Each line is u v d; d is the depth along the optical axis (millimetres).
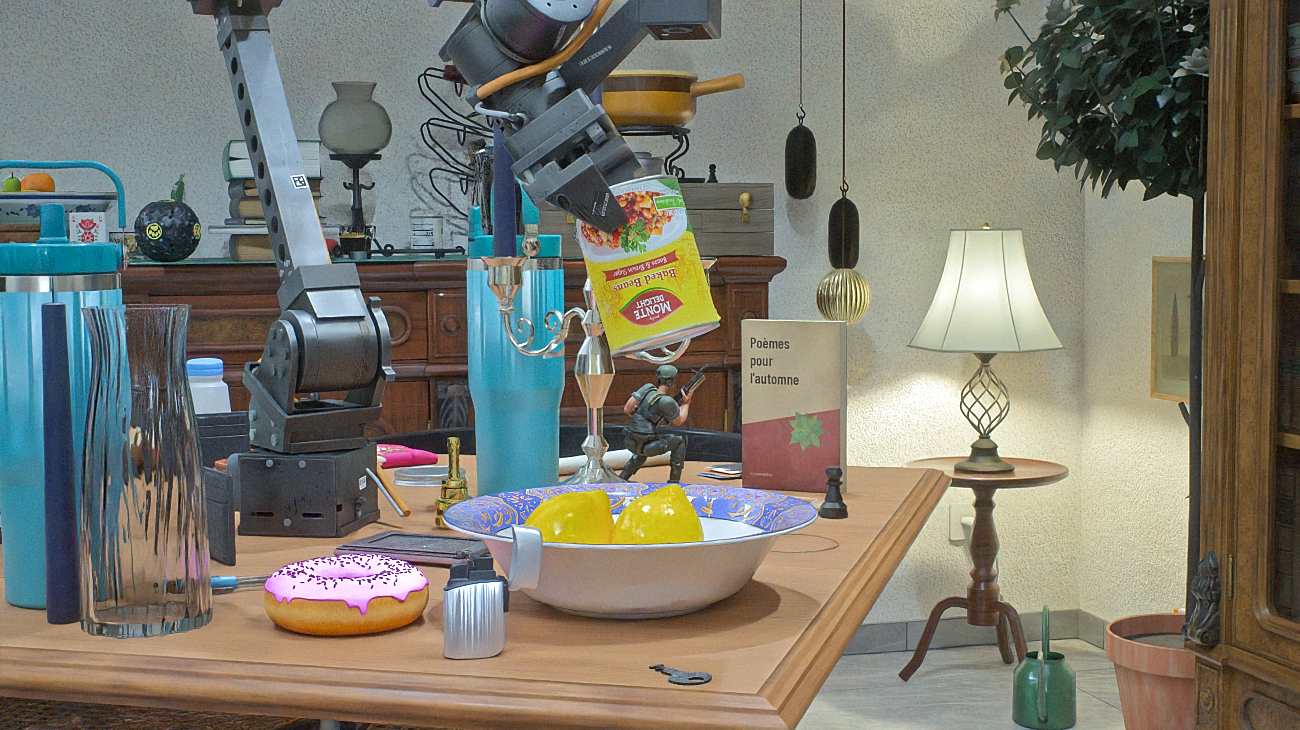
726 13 3871
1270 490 2718
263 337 3177
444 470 1721
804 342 1623
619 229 1114
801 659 1021
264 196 1483
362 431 1454
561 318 1475
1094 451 4123
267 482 1420
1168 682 3098
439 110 3600
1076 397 4166
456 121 3609
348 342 1408
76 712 2013
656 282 1110
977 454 3764
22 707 2034
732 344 3383
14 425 1143
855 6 3947
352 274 1446
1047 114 3124
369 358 1418
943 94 4018
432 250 3298
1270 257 2689
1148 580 3908
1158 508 3859
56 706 2034
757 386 1646
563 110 1116
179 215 3140
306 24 3641
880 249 4008
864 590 1231
